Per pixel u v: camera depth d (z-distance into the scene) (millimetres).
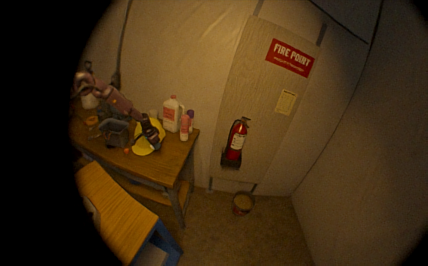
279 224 1336
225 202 1398
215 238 945
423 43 387
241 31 790
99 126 369
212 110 1036
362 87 1066
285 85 996
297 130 1268
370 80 969
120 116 603
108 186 270
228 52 849
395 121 686
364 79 1045
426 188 334
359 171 924
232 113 1033
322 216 1132
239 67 877
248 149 1223
